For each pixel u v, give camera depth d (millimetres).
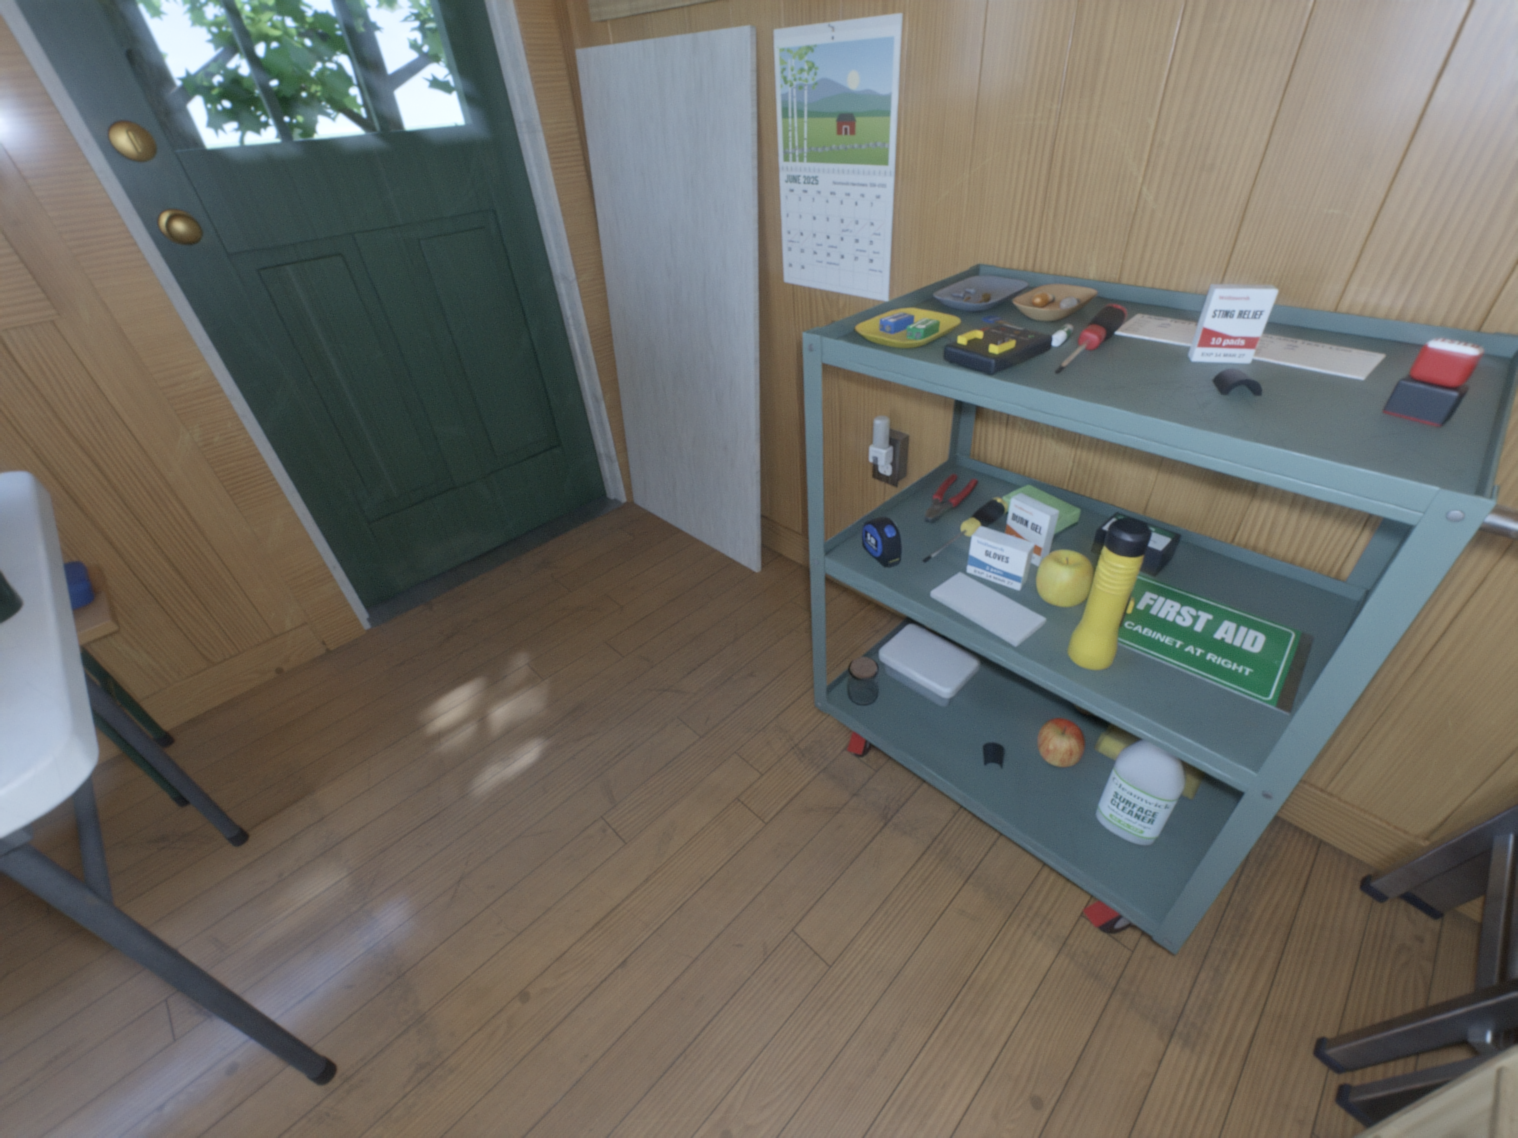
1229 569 993
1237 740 748
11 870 583
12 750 510
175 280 1264
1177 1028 938
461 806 1298
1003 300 953
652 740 1403
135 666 1421
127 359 1229
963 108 1017
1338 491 523
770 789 1290
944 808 1236
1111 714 785
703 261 1516
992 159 1021
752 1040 955
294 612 1608
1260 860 1125
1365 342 772
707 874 1159
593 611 1760
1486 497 466
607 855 1198
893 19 1024
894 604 974
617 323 1861
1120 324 826
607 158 1613
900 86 1069
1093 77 883
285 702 1553
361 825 1276
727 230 1426
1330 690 594
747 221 1376
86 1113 929
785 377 1580
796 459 1694
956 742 1181
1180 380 713
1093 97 894
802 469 1695
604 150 1609
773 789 1290
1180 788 922
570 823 1255
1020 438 1212
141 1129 911
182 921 1144
